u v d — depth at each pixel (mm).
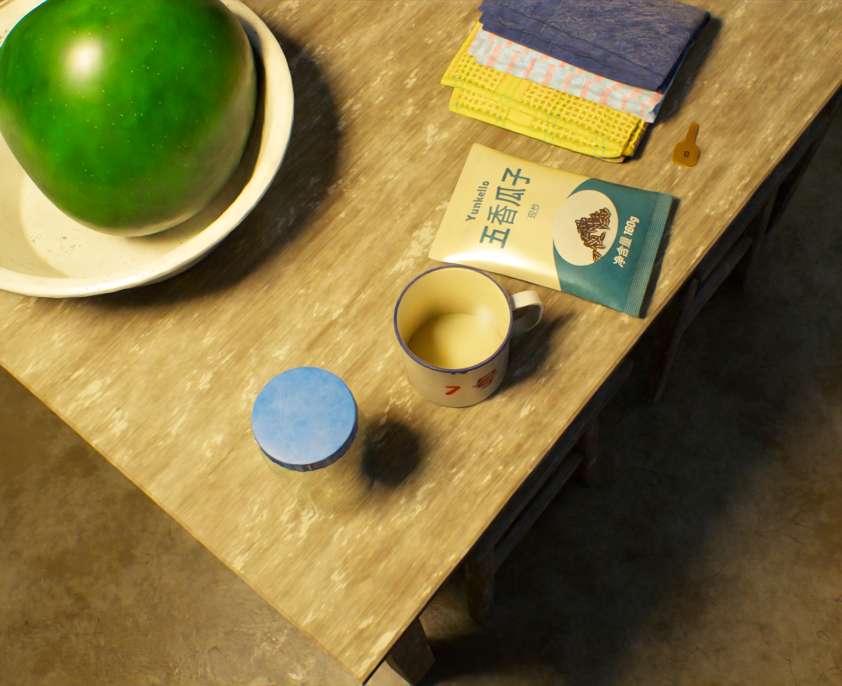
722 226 881
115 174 763
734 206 890
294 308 864
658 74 881
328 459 669
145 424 822
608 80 902
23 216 912
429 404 820
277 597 756
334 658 737
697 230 881
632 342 838
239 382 835
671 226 884
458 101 933
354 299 865
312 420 678
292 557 769
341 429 674
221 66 782
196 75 763
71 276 881
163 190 789
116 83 730
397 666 1179
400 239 889
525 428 807
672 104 942
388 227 895
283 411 682
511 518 1070
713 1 994
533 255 843
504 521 1067
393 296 865
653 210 870
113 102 734
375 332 850
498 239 852
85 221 806
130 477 805
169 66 746
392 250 885
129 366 846
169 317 865
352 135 941
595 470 1489
